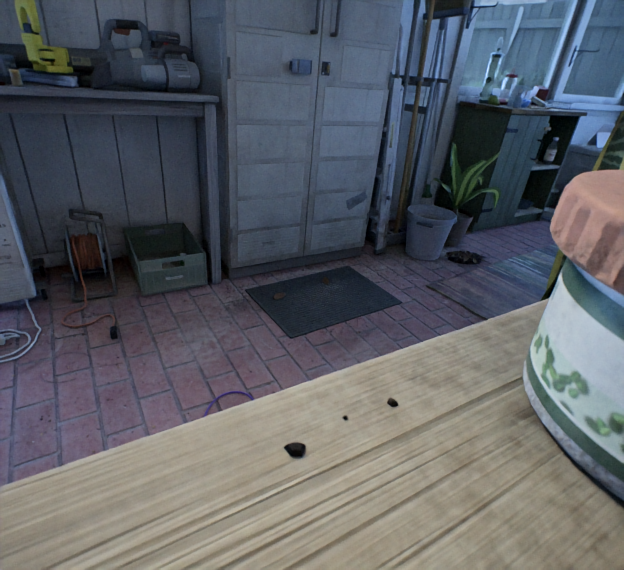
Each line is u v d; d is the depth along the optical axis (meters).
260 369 1.394
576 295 0.070
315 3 1.514
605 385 0.064
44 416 1.147
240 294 1.825
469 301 1.923
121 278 1.856
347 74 1.715
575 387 0.069
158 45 1.569
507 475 0.069
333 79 1.697
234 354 1.452
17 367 1.309
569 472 0.071
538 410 0.079
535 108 2.539
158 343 1.470
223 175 1.711
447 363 0.095
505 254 2.506
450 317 1.799
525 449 0.074
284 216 1.894
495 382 0.090
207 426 0.073
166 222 2.073
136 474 0.064
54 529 0.055
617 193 0.066
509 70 2.876
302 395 0.082
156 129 1.844
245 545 0.056
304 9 1.504
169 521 0.058
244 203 1.757
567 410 0.071
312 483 0.065
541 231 2.959
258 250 1.911
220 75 1.524
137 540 0.055
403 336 1.639
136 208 1.964
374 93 1.825
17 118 1.578
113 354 1.398
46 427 1.115
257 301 1.770
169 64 1.413
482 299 1.958
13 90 1.189
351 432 0.074
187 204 2.083
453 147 2.292
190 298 1.752
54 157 1.699
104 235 1.635
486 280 2.143
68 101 1.289
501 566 0.056
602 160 0.704
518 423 0.080
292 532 0.058
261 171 1.726
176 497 0.061
